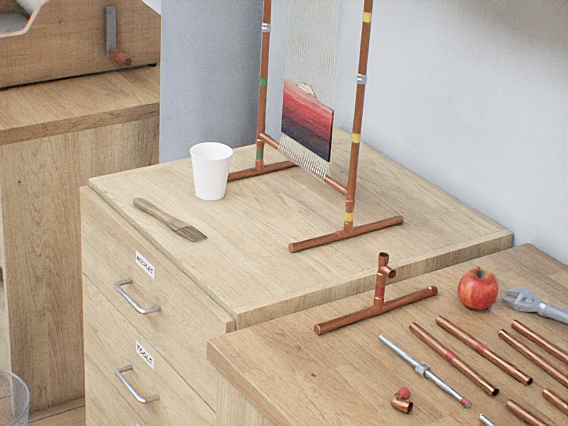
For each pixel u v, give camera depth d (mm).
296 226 2115
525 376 1701
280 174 2311
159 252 2023
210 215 2134
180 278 1947
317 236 2084
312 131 2108
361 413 1619
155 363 2104
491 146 2149
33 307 2774
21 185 2617
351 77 2477
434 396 1665
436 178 2306
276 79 2733
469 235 2122
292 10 2090
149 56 2923
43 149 2611
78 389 2956
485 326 1844
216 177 2163
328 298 1937
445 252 2058
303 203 2201
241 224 2109
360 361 1735
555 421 1627
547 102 2004
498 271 2007
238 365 1707
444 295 1923
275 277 1944
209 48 2401
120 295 2178
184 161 2340
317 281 1941
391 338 1796
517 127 2080
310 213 2165
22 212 2648
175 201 2177
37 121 2583
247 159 2367
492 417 1628
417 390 1676
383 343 1782
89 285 2304
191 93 2452
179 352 2005
